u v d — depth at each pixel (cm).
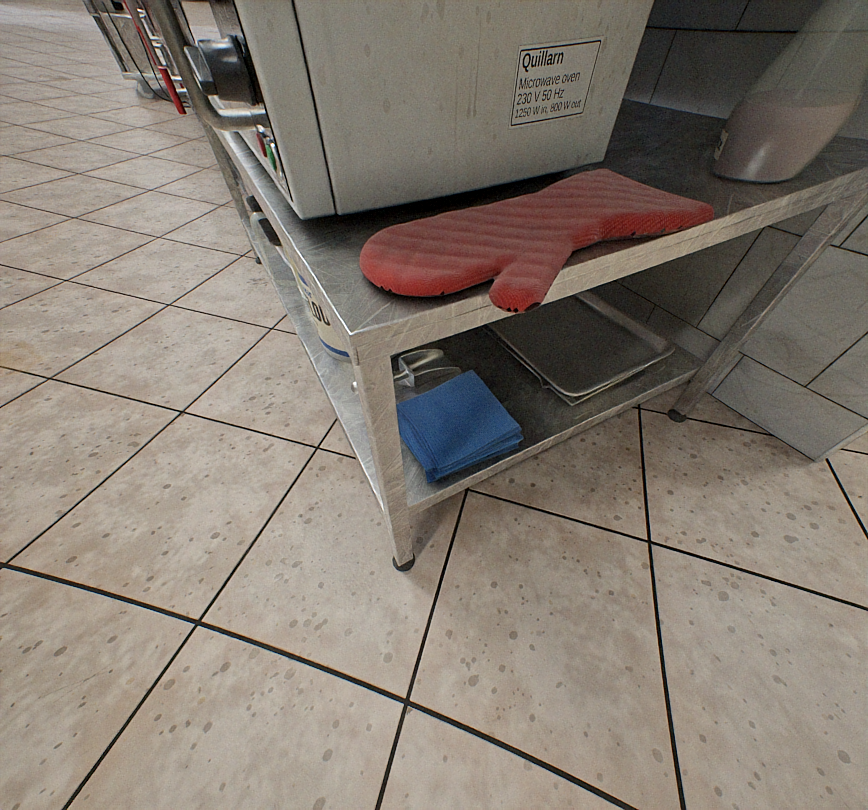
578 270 31.3
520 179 39.9
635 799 43.5
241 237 132.4
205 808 42.8
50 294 105.1
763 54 62.3
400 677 49.3
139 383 84.1
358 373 28.3
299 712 47.2
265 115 28.5
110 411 78.6
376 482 53.3
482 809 42.5
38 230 127.9
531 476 69.5
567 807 42.8
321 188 31.4
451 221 33.2
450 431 55.8
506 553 59.9
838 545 62.8
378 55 28.1
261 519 63.2
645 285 88.8
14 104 211.6
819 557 61.4
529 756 45.1
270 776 44.0
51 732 47.1
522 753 45.3
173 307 103.5
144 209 143.2
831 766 46.4
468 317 28.5
